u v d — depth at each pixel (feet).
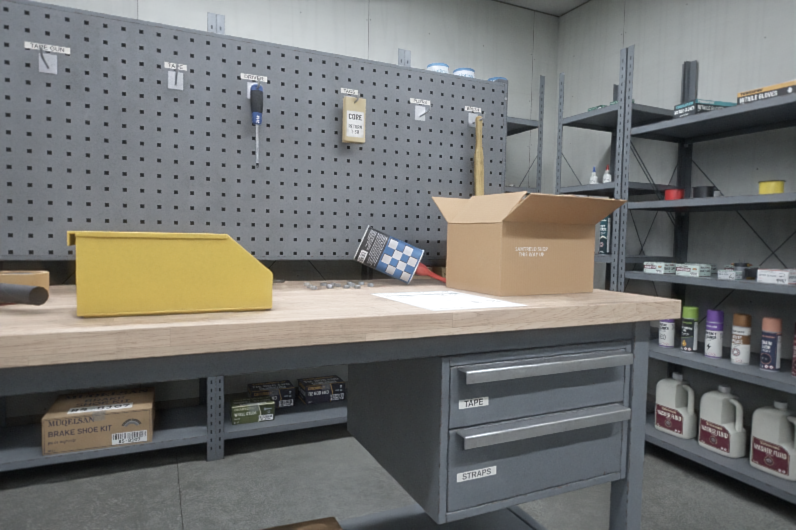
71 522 5.935
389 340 3.012
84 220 3.955
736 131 8.088
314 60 4.634
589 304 3.445
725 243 8.390
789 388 6.156
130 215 4.085
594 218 4.117
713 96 8.560
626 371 3.837
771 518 6.319
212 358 2.600
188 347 2.386
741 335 7.054
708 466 7.064
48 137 3.828
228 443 8.248
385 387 3.939
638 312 3.626
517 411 3.425
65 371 2.335
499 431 3.237
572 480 3.669
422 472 3.396
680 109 7.559
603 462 3.789
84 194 3.945
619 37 10.287
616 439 3.833
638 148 9.894
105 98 3.968
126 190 4.063
